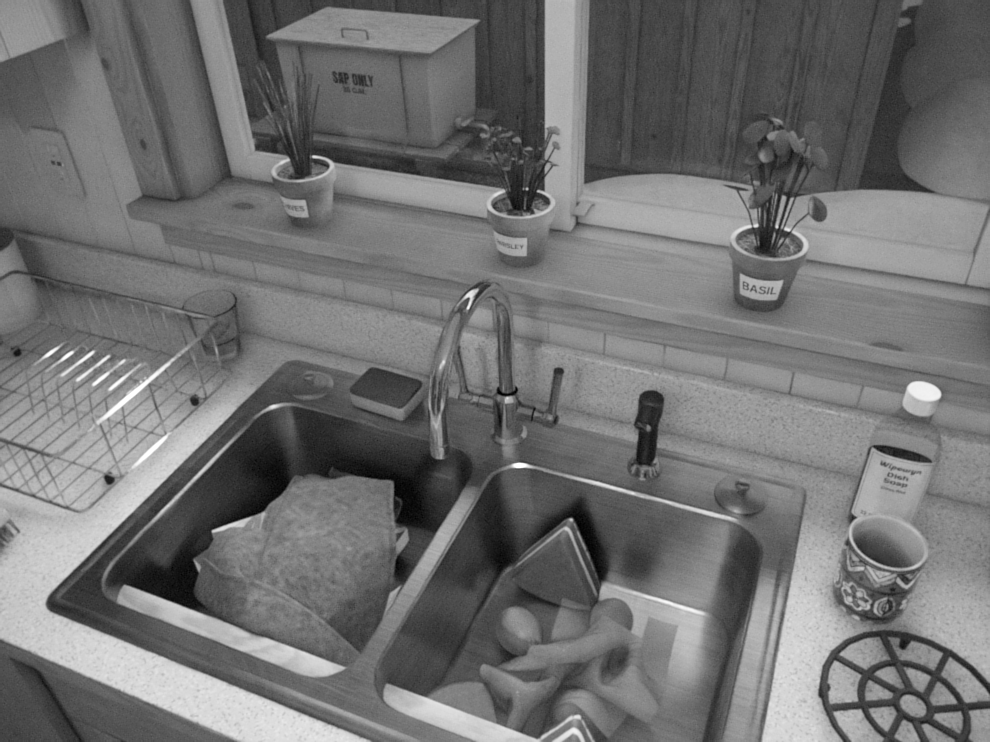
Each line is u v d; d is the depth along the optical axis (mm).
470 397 1195
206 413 1282
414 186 1279
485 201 1245
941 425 1061
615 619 1109
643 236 1211
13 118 1399
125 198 1406
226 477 1228
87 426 1266
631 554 1178
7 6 1091
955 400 1015
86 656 948
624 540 1170
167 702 899
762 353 1081
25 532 1100
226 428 1248
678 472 1146
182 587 1178
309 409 1284
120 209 1427
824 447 1123
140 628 973
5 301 1443
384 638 951
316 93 1149
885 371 1029
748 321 1023
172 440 1235
